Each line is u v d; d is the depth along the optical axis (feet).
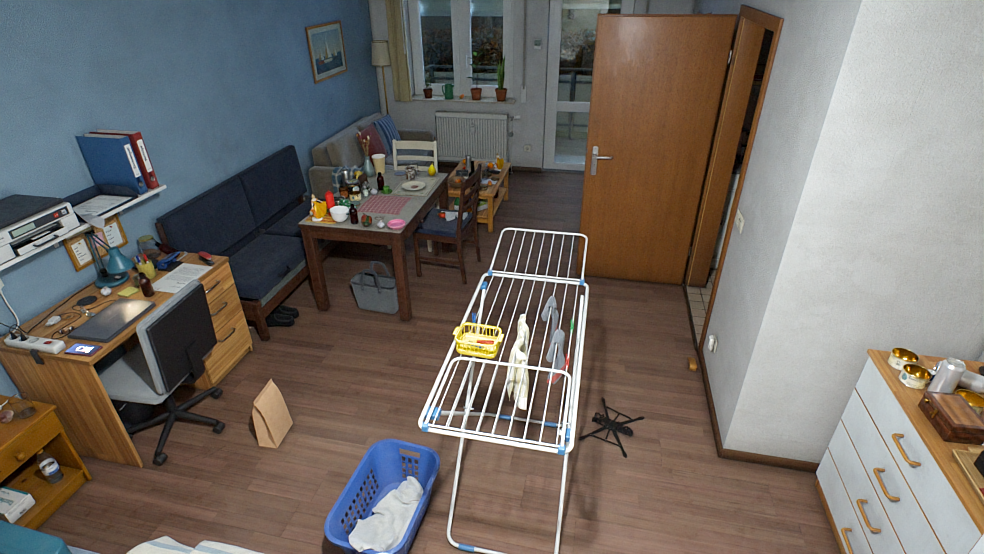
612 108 12.016
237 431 9.732
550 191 19.677
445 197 14.679
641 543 7.750
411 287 13.977
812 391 8.041
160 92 10.919
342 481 8.755
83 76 9.288
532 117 20.448
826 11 6.435
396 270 11.947
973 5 5.350
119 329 8.359
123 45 9.989
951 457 5.622
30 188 8.603
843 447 7.653
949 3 5.384
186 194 11.879
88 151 9.282
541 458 9.103
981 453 5.423
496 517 8.147
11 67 8.157
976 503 5.146
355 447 9.369
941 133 5.971
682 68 11.289
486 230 16.888
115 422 8.506
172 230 11.121
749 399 8.372
